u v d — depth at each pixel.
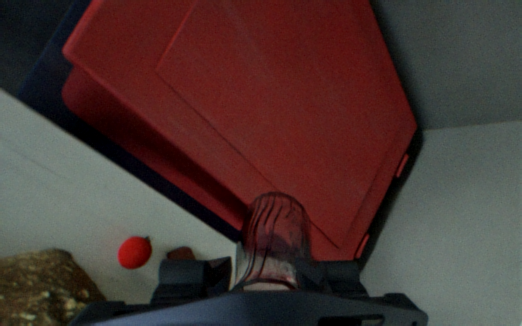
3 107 0.254
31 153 0.272
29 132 0.268
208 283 0.158
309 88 0.473
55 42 0.472
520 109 0.623
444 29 0.550
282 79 0.438
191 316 0.113
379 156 0.639
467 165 0.680
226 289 0.198
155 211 0.356
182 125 0.369
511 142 0.640
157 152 0.476
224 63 0.378
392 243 0.720
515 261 0.555
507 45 0.529
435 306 0.609
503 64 0.560
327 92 0.499
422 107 0.725
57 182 0.290
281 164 0.477
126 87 0.322
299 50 0.443
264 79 0.419
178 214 0.375
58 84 0.487
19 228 0.281
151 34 0.324
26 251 0.269
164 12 0.326
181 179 0.567
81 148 0.295
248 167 0.445
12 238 0.279
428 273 0.642
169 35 0.335
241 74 0.396
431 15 0.539
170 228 0.373
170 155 0.456
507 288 0.547
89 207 0.312
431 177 0.723
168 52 0.335
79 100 0.428
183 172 0.512
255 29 0.392
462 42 0.557
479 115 0.677
